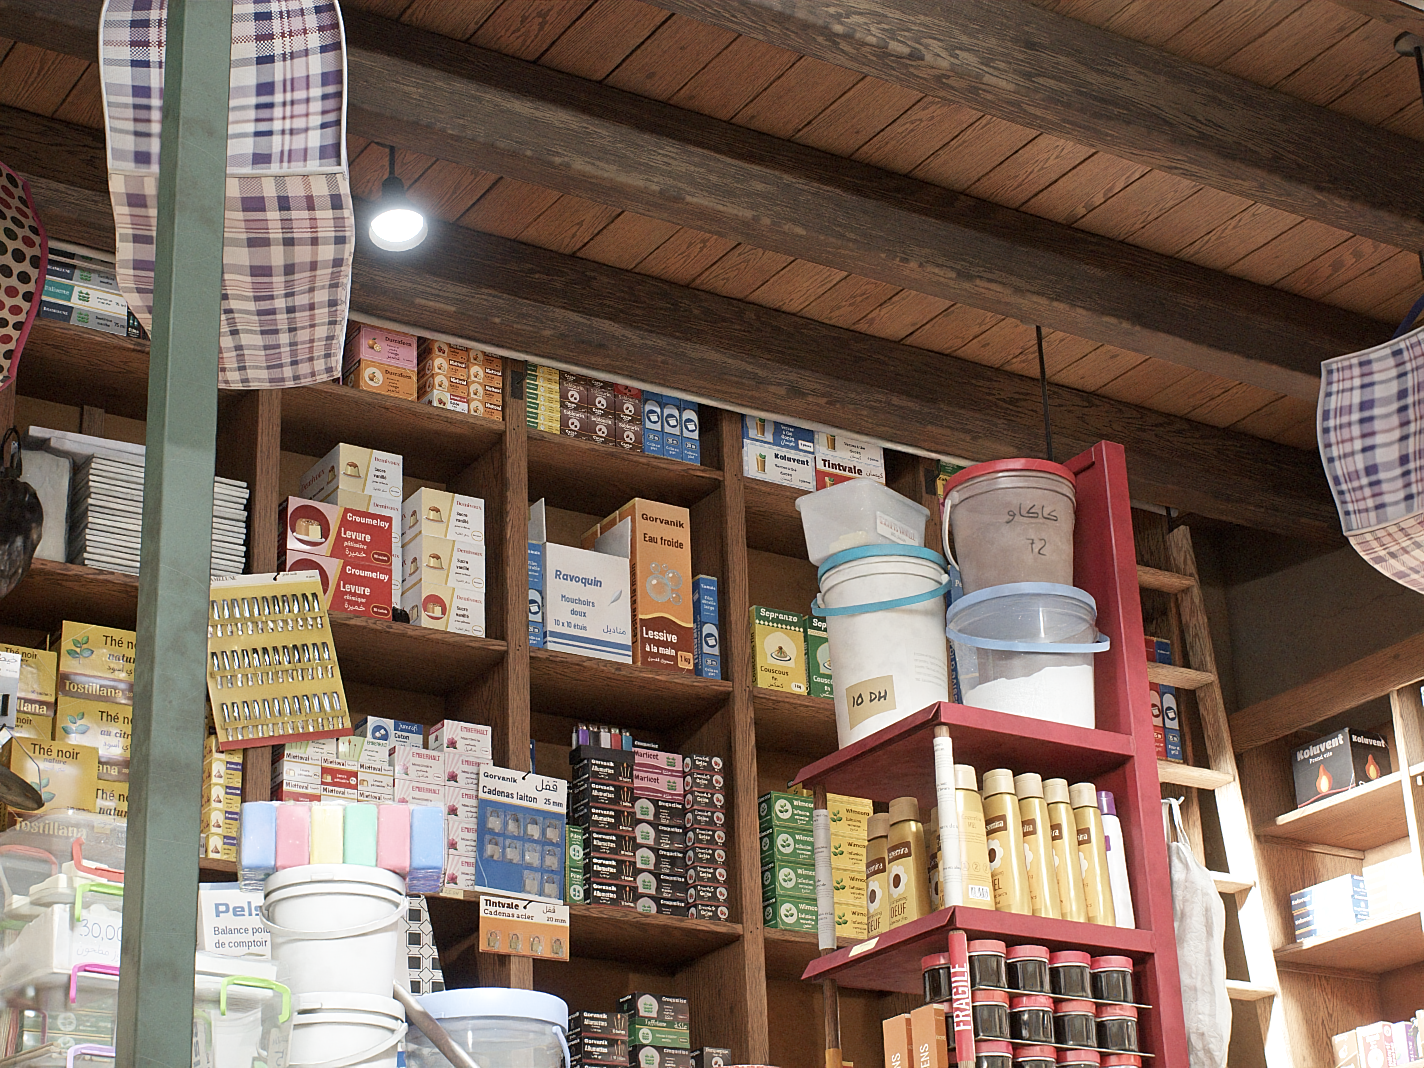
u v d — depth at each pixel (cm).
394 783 512.4
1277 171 495.8
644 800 547.9
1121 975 428.4
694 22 477.0
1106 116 474.9
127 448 509.2
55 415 533.6
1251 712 630.8
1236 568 699.9
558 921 519.0
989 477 463.5
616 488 584.0
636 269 561.8
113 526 500.3
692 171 498.3
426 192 528.8
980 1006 412.4
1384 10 401.2
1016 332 595.0
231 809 491.7
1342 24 485.4
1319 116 508.8
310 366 417.3
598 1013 520.8
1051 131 477.7
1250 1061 649.1
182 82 248.8
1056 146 521.6
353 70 463.4
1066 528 459.6
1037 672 474.5
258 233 374.0
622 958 557.7
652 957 557.9
